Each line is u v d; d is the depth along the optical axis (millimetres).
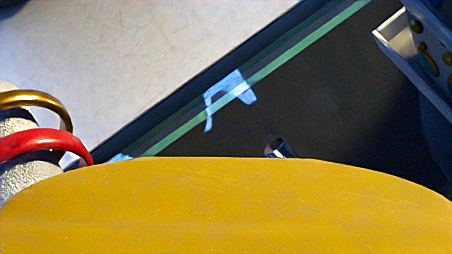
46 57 827
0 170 575
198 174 218
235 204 209
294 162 224
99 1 831
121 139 785
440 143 674
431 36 604
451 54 591
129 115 779
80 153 592
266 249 194
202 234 198
